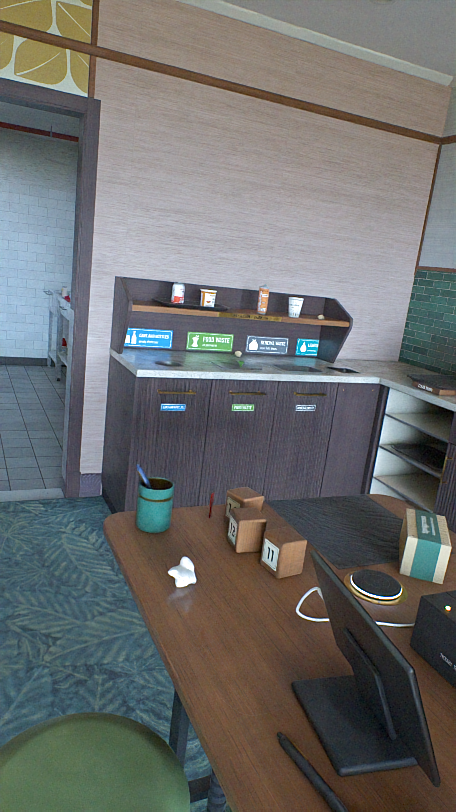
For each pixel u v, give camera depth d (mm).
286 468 3331
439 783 642
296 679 821
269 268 3569
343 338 3581
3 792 860
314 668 848
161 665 2130
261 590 1034
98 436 3420
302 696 773
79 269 3107
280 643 895
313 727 733
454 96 3720
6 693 1914
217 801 1251
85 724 998
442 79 3663
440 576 1130
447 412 3651
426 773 653
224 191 3324
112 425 3239
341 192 3626
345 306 3868
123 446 3019
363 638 701
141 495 1186
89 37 2844
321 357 3799
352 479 3556
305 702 763
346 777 671
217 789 1244
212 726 720
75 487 3429
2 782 875
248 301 3548
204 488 3146
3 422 4661
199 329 3469
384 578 1102
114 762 929
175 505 3102
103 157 3017
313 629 940
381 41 3265
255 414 3149
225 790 650
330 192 3595
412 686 591
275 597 1018
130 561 1078
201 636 889
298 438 3309
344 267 3783
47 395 5628
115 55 2891
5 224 6328
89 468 3451
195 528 1240
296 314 3402
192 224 3301
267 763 677
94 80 2893
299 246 3610
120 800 867
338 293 3818
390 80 3553
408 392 3173
